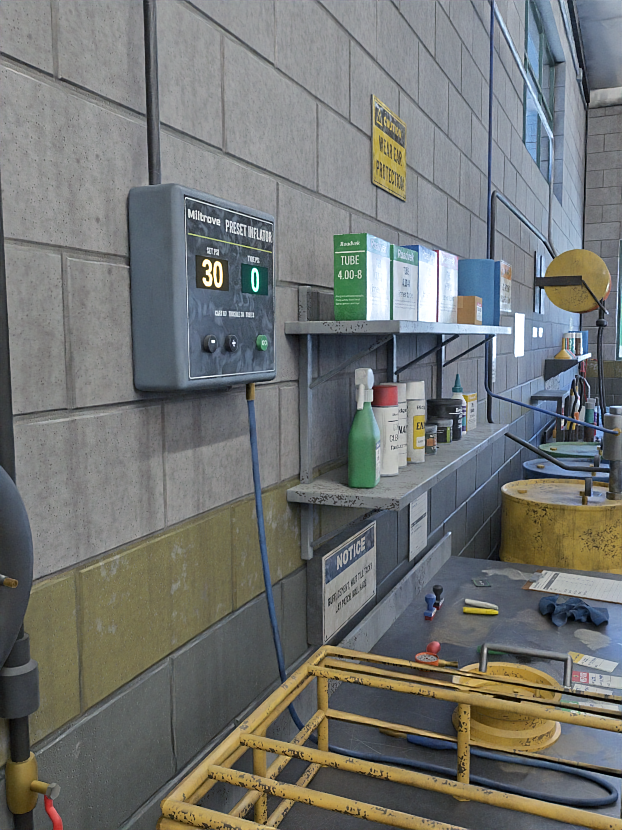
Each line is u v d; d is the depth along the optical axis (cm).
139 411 107.2
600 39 718.2
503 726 149.3
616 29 698.5
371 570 193.3
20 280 85.7
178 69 113.1
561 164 643.2
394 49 208.0
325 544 172.4
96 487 99.3
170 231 99.7
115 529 103.2
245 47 132.2
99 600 100.6
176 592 117.6
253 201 136.0
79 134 93.9
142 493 108.6
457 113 280.0
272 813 125.7
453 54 270.6
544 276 492.4
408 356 231.5
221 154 126.1
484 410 350.2
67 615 95.0
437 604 223.8
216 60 123.0
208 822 91.0
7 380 82.0
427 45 238.7
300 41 152.2
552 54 617.5
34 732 90.4
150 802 113.5
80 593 97.4
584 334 688.9
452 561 272.8
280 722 146.2
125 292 103.3
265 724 118.9
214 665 129.2
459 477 305.3
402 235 221.2
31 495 88.6
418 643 200.0
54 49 89.9
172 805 93.5
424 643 199.9
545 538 302.1
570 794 133.5
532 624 212.5
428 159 244.7
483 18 317.1
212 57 121.8
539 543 304.0
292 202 151.4
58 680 93.9
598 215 873.7
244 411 135.8
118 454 103.2
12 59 83.8
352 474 153.2
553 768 140.6
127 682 107.4
